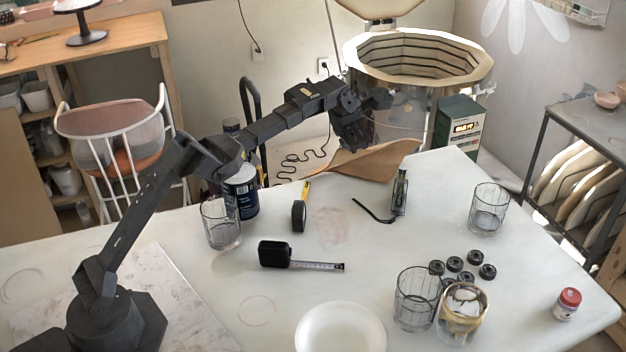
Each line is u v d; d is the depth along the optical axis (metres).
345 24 2.925
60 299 0.849
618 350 1.837
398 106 1.945
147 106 1.742
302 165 3.067
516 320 0.821
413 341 0.795
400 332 0.812
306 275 0.929
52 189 2.374
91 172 1.842
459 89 1.892
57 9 1.921
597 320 0.806
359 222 1.057
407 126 1.991
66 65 2.322
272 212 1.089
